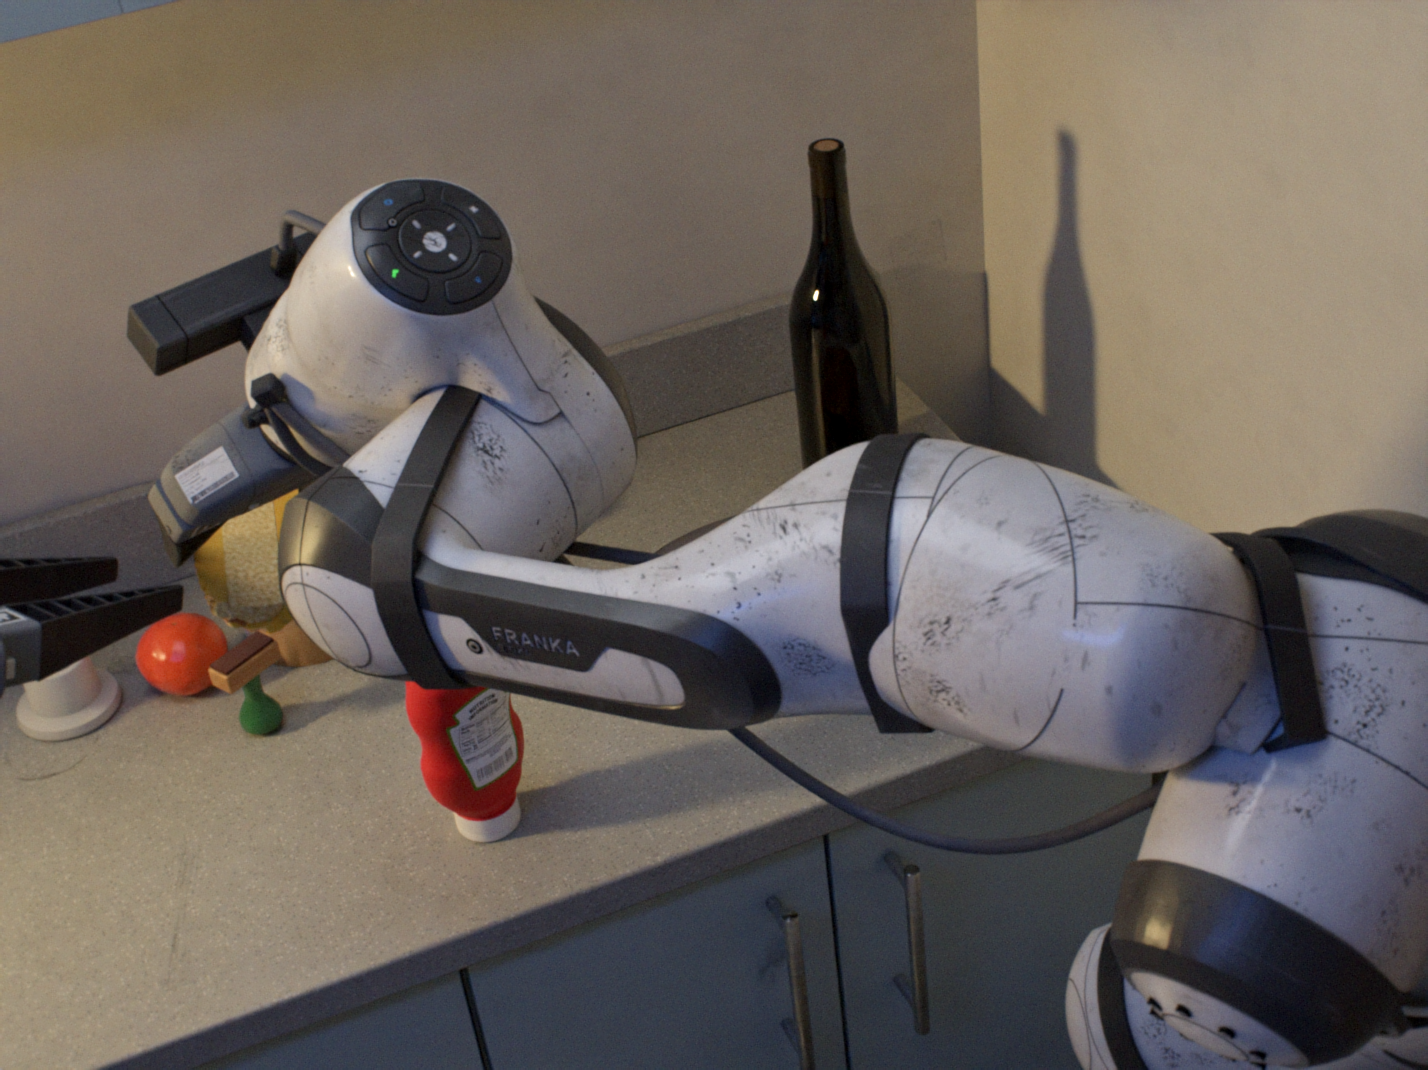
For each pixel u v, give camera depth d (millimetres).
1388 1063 921
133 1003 1375
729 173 1771
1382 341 1378
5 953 1423
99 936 1428
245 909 1434
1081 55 1637
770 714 837
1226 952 749
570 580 855
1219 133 1485
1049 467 809
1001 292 1908
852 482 812
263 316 1085
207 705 1615
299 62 1581
